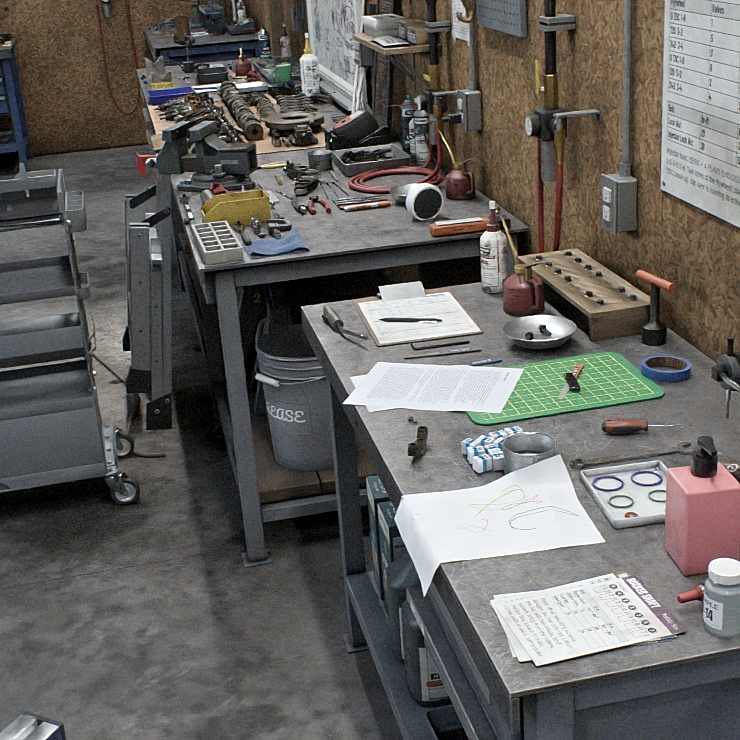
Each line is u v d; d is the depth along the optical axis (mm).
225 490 3909
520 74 3175
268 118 4755
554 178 2882
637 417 2091
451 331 2536
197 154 3915
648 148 2471
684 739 1601
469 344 2473
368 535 3577
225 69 6307
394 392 2260
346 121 4345
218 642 3115
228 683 2949
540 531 1743
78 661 3077
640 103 2477
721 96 2134
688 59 2236
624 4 2434
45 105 9317
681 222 2370
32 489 4009
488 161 3563
